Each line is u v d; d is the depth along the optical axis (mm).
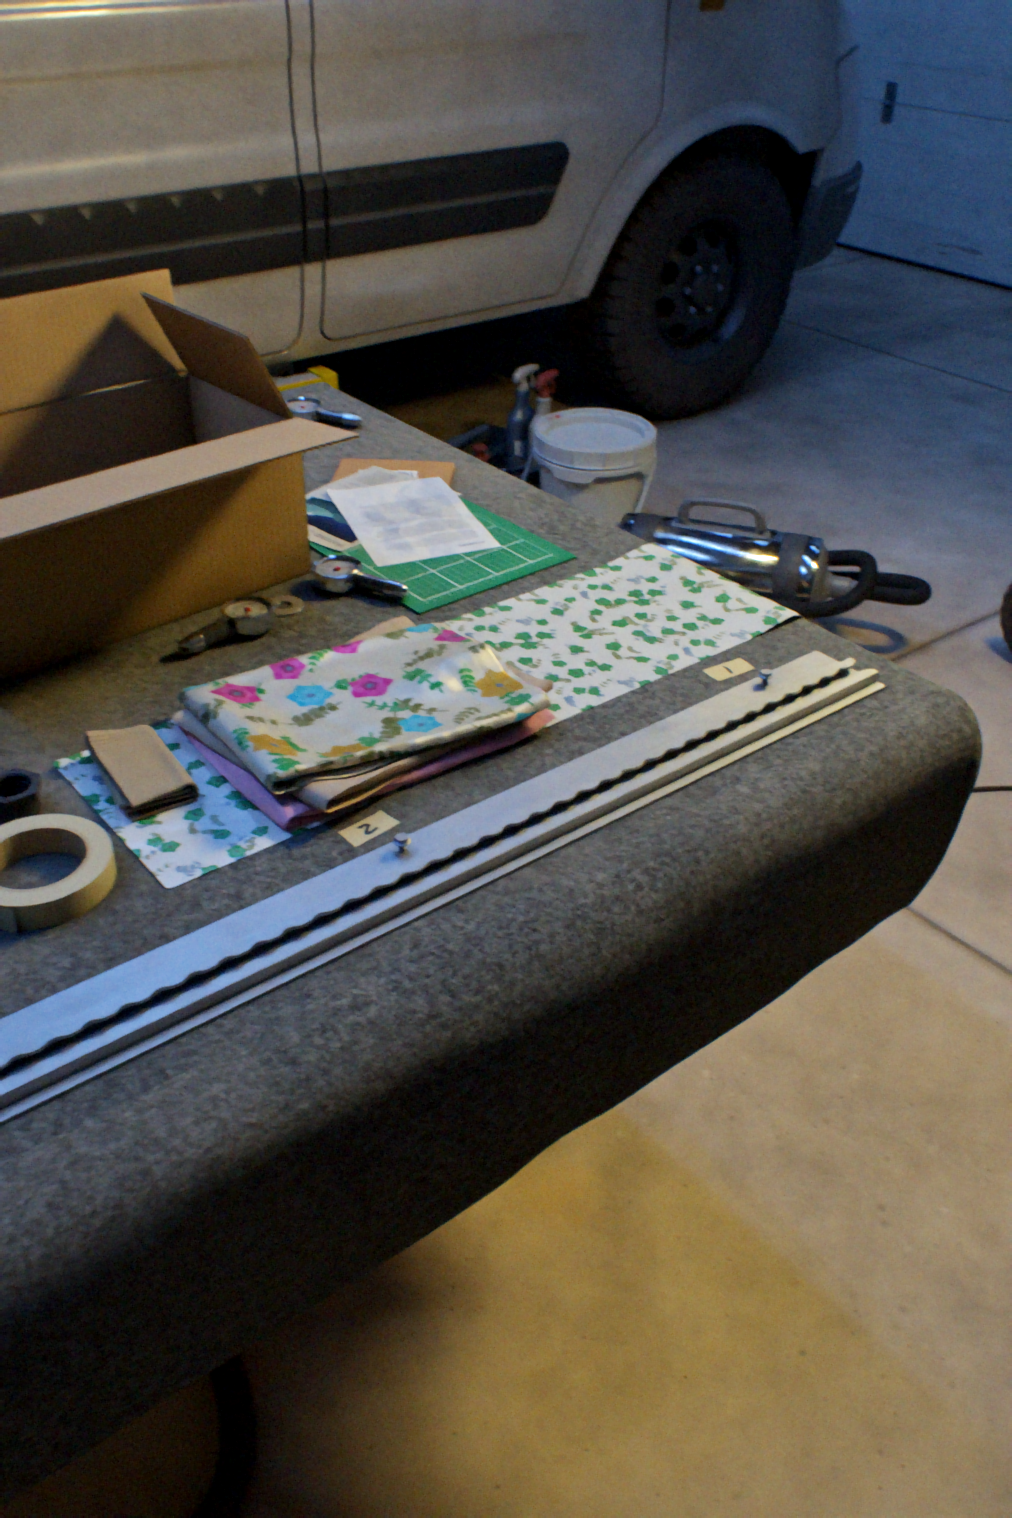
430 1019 931
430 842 1072
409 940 980
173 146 2809
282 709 1191
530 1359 1564
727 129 4058
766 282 4105
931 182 5557
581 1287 1644
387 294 3310
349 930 972
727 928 1102
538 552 1520
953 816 1286
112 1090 859
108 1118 840
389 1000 930
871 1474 1456
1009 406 4297
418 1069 922
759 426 4129
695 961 1088
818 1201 1751
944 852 1318
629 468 3264
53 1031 883
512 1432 1492
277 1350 1571
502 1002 963
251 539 1404
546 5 3181
